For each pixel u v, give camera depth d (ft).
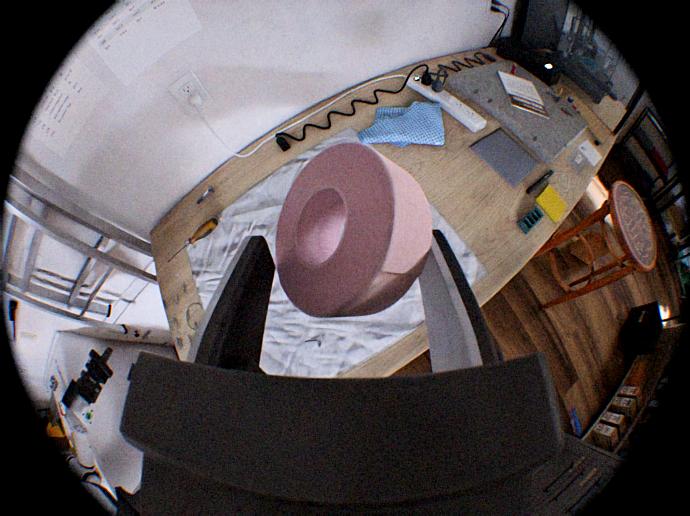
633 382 1.816
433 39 1.888
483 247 1.435
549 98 1.557
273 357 1.460
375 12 1.387
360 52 1.785
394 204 0.220
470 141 1.685
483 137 1.667
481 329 0.177
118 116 0.999
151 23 0.591
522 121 1.511
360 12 1.348
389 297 0.269
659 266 2.502
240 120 1.833
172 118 1.383
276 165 1.922
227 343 0.196
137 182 1.581
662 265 2.442
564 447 1.932
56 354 1.576
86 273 1.467
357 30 1.532
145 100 1.083
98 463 0.983
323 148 1.882
